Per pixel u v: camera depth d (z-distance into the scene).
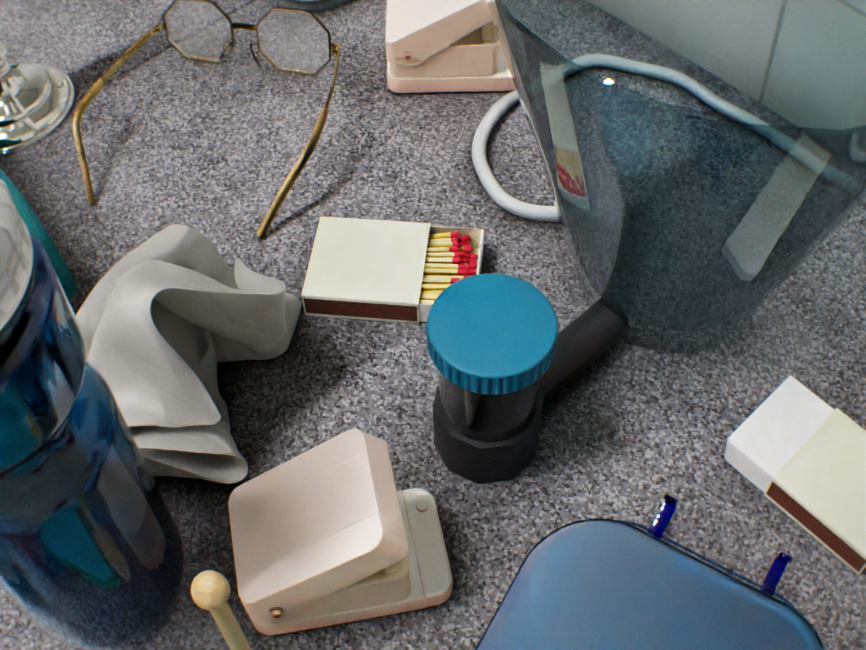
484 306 0.395
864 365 0.478
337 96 0.599
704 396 0.469
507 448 0.423
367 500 0.362
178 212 0.544
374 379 0.478
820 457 0.430
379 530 0.354
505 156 0.566
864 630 0.397
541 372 0.387
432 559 0.409
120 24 0.653
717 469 0.446
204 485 0.445
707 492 0.439
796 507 0.422
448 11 0.551
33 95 0.583
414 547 0.412
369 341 0.491
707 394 0.470
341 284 0.491
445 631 0.404
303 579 0.361
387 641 0.402
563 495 0.440
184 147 0.575
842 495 0.419
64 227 0.540
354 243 0.507
